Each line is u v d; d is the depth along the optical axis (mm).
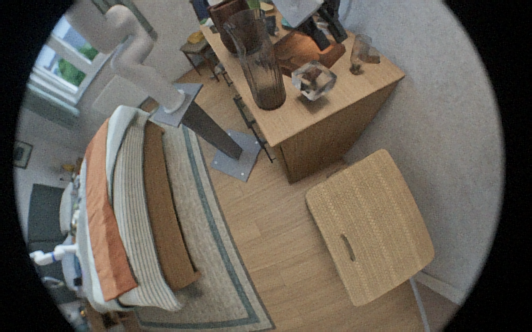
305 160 587
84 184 944
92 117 1516
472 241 189
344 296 749
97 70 1089
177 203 1292
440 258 333
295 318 785
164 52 1454
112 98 1461
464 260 214
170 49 1461
